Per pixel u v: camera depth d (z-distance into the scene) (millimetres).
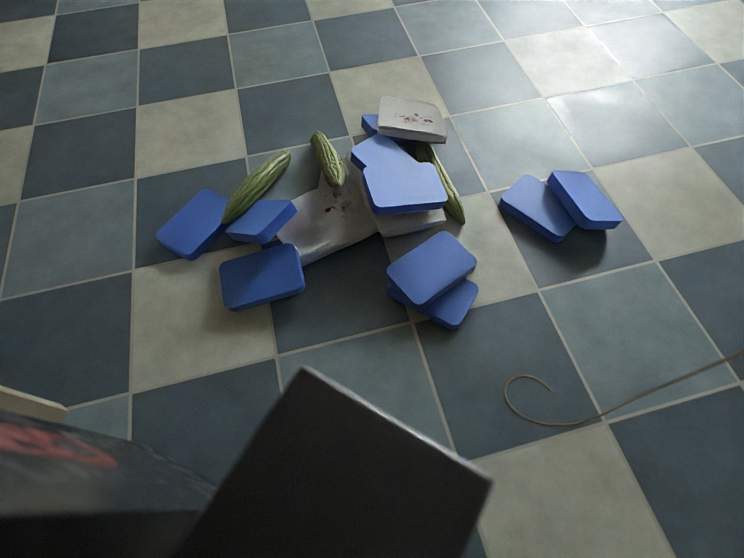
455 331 590
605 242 658
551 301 610
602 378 555
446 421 531
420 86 847
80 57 912
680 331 585
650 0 983
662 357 567
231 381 561
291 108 821
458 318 579
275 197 713
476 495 249
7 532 164
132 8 1002
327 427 269
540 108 810
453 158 750
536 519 478
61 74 884
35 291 632
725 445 513
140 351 583
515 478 499
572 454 510
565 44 906
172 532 298
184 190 724
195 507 324
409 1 997
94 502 222
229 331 596
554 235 647
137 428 533
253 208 667
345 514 246
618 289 618
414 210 618
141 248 667
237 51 913
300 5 996
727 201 693
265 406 544
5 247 672
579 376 556
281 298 608
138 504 258
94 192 725
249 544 239
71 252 665
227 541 240
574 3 982
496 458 510
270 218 596
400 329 593
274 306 614
